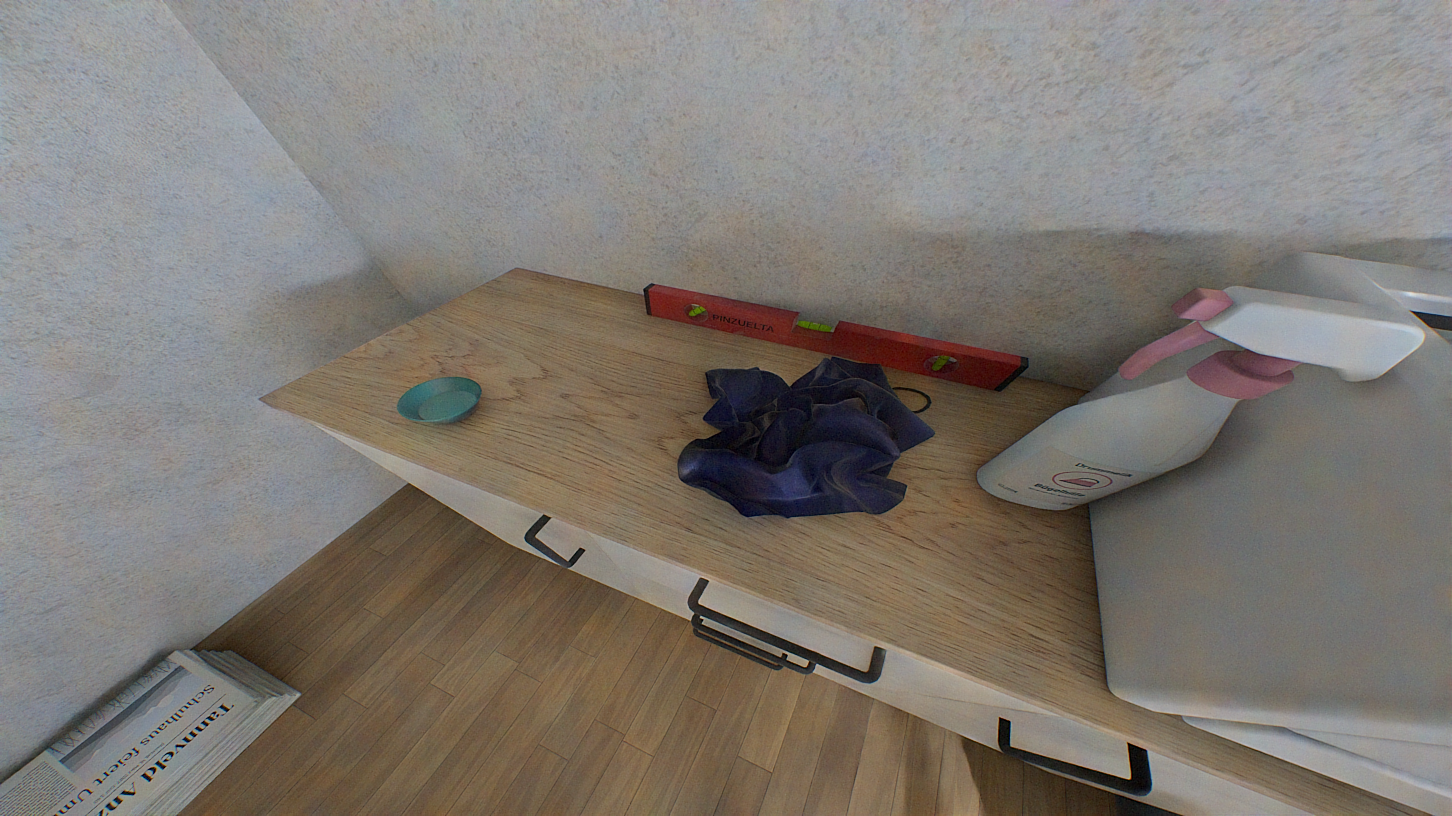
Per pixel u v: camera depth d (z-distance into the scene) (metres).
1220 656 0.214
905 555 0.335
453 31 0.414
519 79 0.429
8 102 0.459
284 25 0.478
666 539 0.343
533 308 0.594
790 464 0.325
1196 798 0.392
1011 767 0.794
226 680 0.787
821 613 0.303
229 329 0.702
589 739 0.817
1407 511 0.176
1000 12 0.275
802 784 0.774
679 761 0.795
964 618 0.301
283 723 0.830
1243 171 0.294
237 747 0.778
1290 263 0.288
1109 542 0.318
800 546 0.340
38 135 0.482
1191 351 0.333
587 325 0.564
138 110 0.532
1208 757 0.247
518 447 0.411
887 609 0.305
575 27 0.372
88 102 0.500
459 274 0.772
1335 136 0.266
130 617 0.761
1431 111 0.246
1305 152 0.276
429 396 0.453
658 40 0.357
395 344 0.529
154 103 0.540
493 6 0.382
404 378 0.483
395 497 1.147
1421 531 0.170
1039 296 0.417
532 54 0.404
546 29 0.382
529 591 1.019
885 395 0.356
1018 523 0.357
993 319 0.456
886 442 0.324
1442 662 0.150
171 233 0.600
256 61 0.536
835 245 0.452
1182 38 0.257
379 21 0.433
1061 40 0.275
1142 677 0.246
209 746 0.725
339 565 1.060
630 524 0.352
